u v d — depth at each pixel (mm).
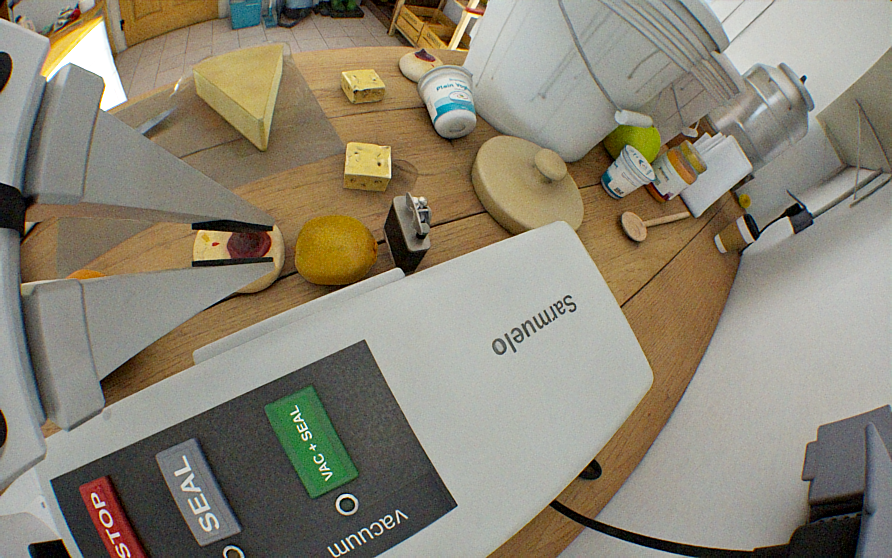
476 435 128
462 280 155
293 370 112
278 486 93
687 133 411
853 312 143
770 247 530
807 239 375
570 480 136
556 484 131
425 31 1615
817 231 354
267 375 107
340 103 277
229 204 77
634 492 226
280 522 87
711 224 577
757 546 84
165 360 149
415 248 200
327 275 183
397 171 269
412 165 278
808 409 134
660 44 181
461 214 277
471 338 145
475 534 110
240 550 75
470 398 134
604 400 160
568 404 150
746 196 840
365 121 279
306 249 178
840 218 287
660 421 286
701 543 122
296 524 89
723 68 271
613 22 181
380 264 232
